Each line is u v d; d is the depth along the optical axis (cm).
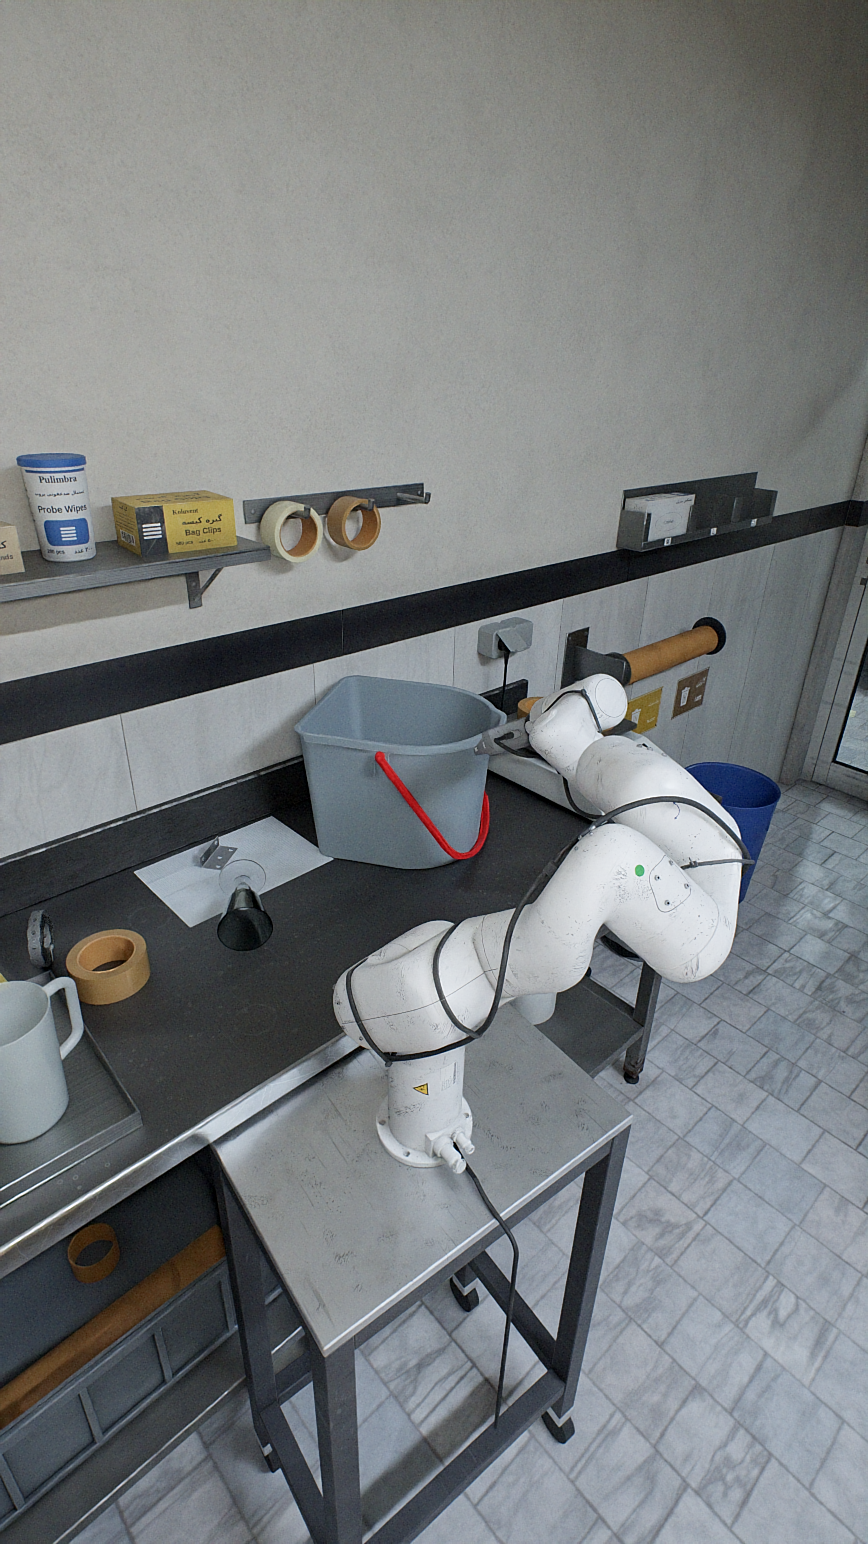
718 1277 167.5
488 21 135.0
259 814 159.3
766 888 293.9
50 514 105.2
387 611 166.4
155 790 143.5
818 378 259.1
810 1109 206.3
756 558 274.1
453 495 167.8
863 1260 171.5
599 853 65.7
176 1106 97.8
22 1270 143.3
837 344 259.7
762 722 330.8
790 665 329.8
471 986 73.9
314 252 128.5
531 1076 109.4
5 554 101.4
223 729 148.9
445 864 146.0
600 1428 143.2
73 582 103.5
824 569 318.4
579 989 213.1
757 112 191.2
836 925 275.2
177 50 105.8
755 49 182.9
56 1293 140.0
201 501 115.3
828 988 246.9
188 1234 149.9
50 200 102.1
